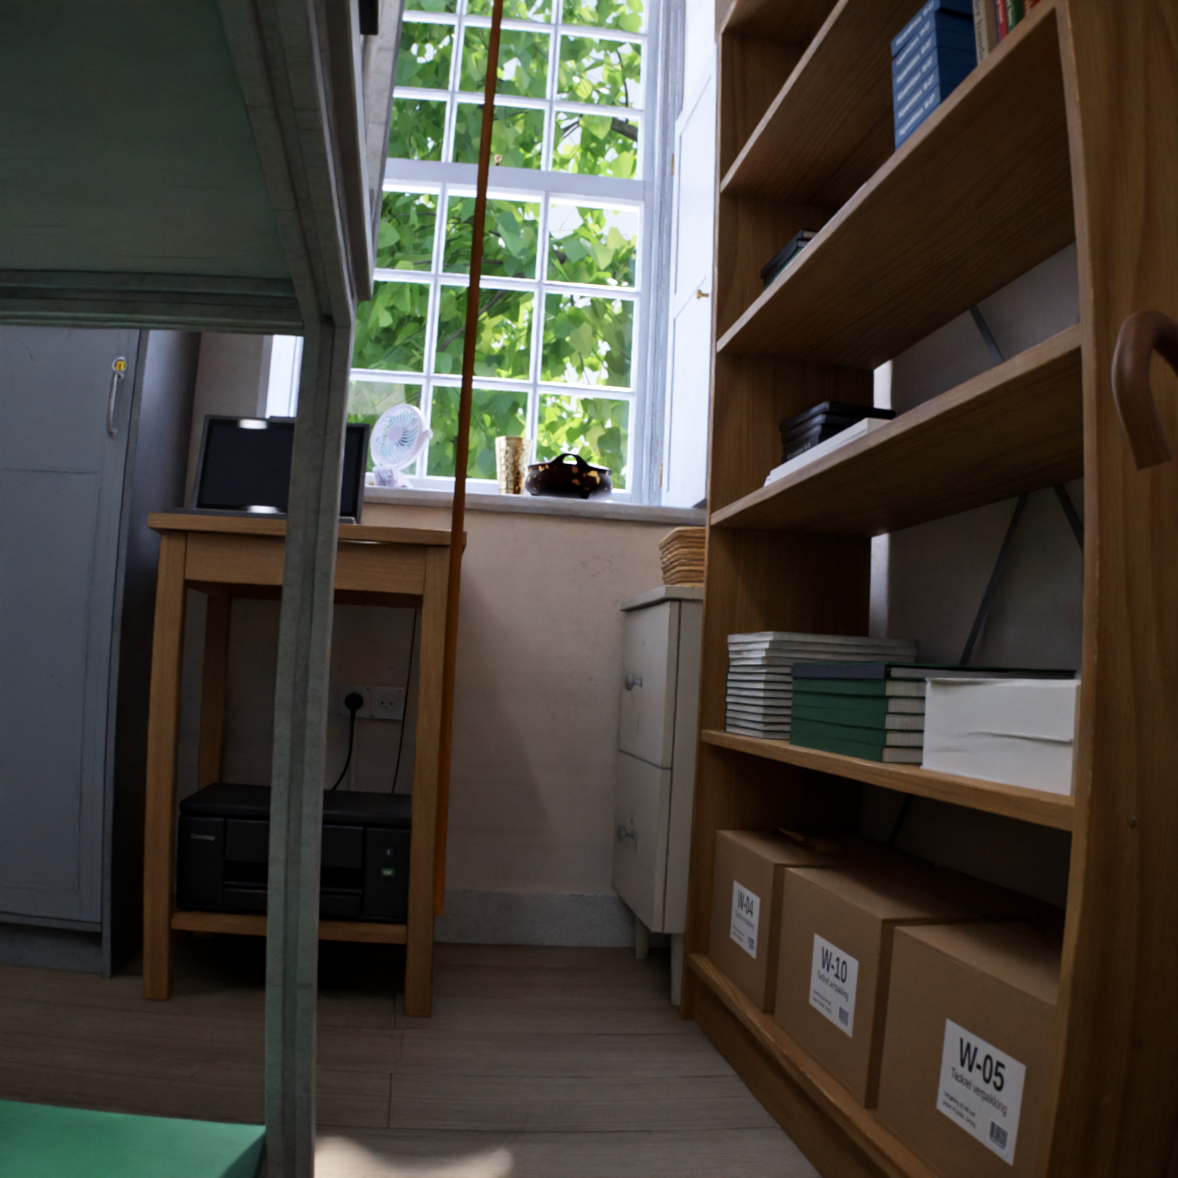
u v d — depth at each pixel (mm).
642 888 2080
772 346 1917
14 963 1879
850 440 1357
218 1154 735
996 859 1516
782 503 1676
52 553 1903
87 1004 1717
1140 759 781
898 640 1721
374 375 2856
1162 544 793
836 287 1599
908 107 1242
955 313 1662
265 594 2324
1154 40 823
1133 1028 771
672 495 2721
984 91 999
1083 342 810
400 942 1862
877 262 1485
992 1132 899
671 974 2016
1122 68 816
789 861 1583
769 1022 1512
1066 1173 758
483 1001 1970
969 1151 933
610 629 2496
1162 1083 772
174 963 2032
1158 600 790
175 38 465
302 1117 771
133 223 692
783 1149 1341
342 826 1923
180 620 1835
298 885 782
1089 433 801
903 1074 1087
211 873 1888
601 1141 1357
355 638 2425
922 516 1712
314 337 804
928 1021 1049
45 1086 1344
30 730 1881
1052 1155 757
